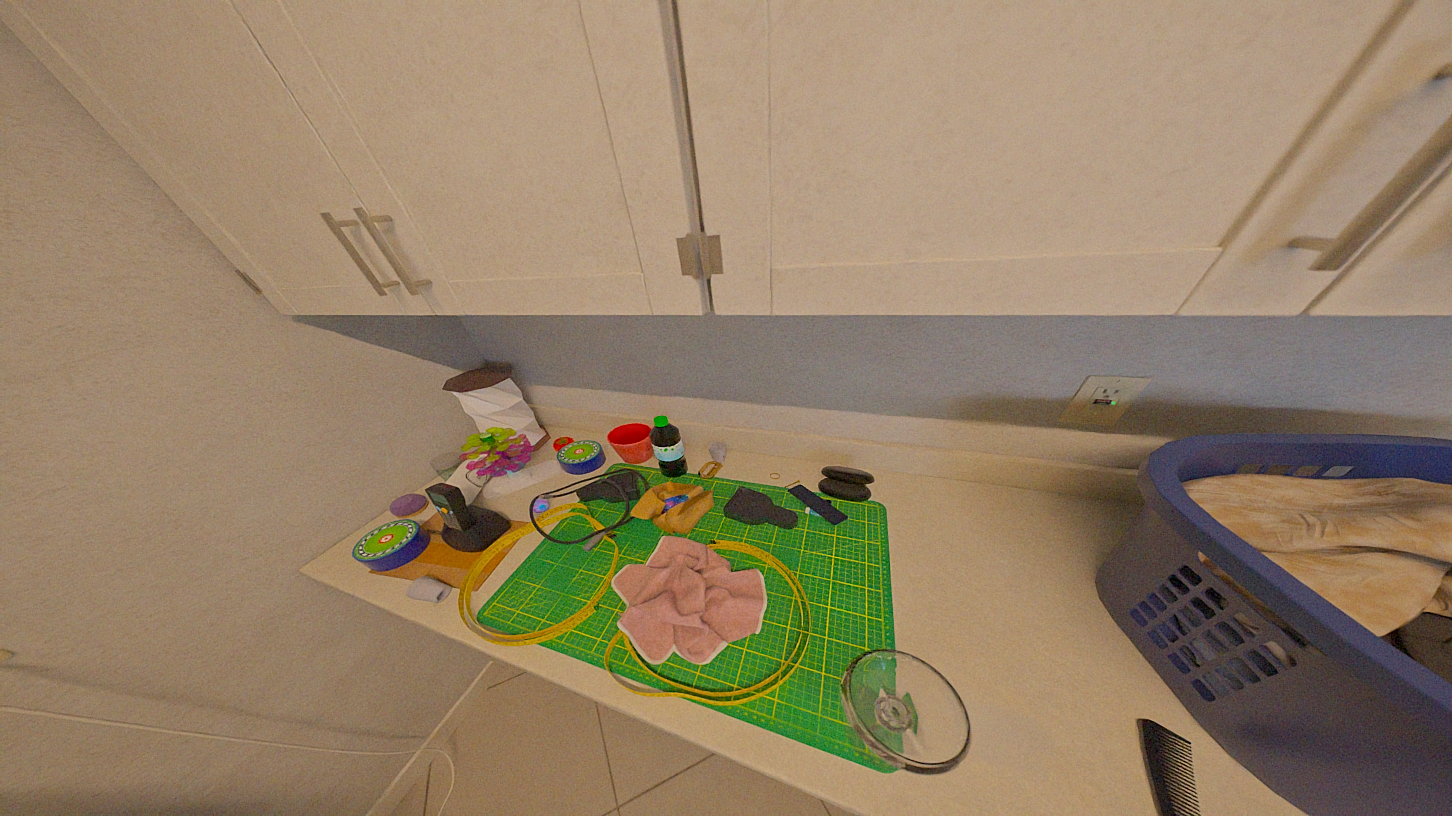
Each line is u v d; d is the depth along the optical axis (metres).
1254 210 0.212
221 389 0.610
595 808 0.934
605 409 1.017
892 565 0.610
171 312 0.555
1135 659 0.463
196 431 0.592
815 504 0.724
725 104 0.256
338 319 0.736
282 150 0.414
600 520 0.761
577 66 0.275
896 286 0.298
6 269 0.444
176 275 0.554
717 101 0.257
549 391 1.045
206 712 0.644
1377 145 0.184
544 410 1.085
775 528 0.699
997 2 0.196
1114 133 0.213
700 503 0.730
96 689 0.540
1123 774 0.378
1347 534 0.345
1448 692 0.235
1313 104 0.186
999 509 0.689
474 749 1.064
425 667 1.007
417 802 0.977
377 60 0.318
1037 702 0.435
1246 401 0.527
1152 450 0.615
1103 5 0.187
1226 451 0.458
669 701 0.472
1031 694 0.442
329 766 0.828
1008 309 0.284
